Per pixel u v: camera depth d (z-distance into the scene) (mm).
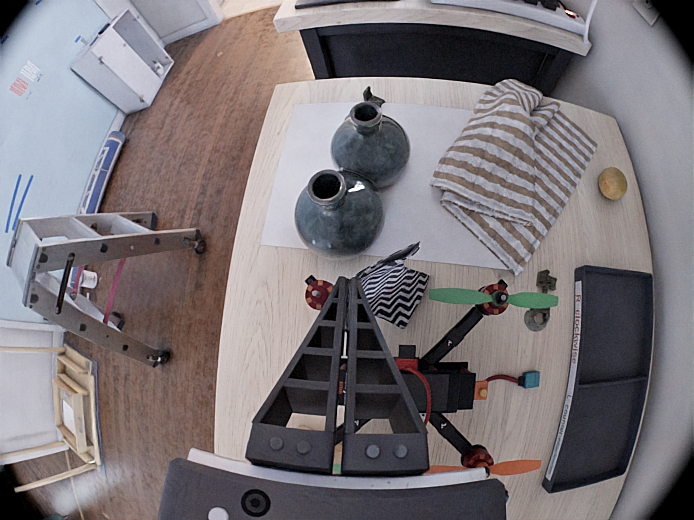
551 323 263
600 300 249
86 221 903
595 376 230
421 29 427
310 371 109
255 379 312
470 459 186
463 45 472
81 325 713
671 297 199
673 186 191
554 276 273
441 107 346
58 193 1258
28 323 1034
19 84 694
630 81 230
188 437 1056
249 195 367
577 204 283
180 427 1074
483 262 294
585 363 238
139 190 1443
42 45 726
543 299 198
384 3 375
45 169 1109
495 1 310
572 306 260
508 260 284
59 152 1194
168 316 1206
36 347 1056
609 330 238
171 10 1540
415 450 68
